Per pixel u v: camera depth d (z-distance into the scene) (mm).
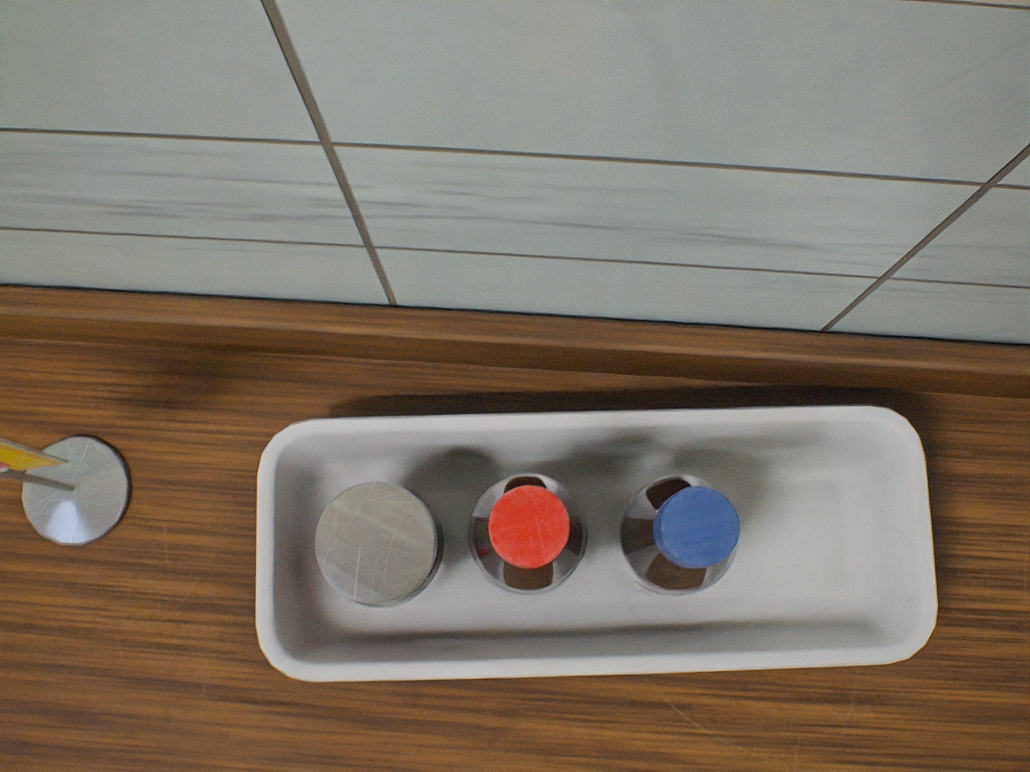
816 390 559
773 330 505
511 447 534
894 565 522
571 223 387
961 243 380
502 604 537
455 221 393
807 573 540
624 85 280
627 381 560
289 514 524
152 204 393
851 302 461
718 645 507
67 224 421
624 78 277
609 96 287
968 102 275
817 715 529
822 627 525
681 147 316
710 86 278
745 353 502
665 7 242
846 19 241
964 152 305
